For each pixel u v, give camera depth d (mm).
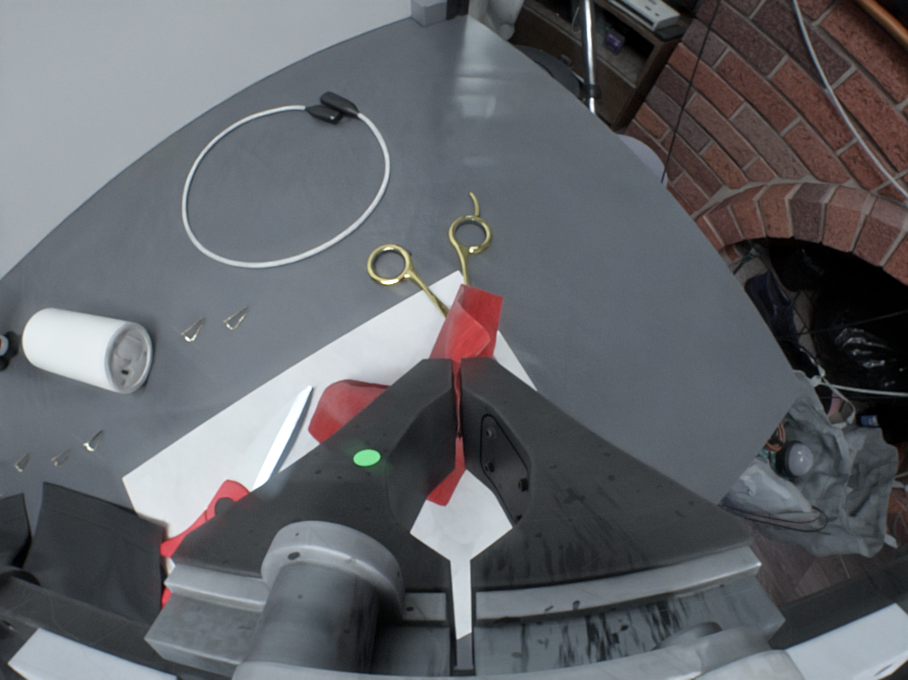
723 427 246
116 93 207
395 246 255
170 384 230
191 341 238
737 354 260
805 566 891
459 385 108
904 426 777
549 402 86
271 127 282
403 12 316
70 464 209
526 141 289
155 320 239
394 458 72
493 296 249
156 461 217
